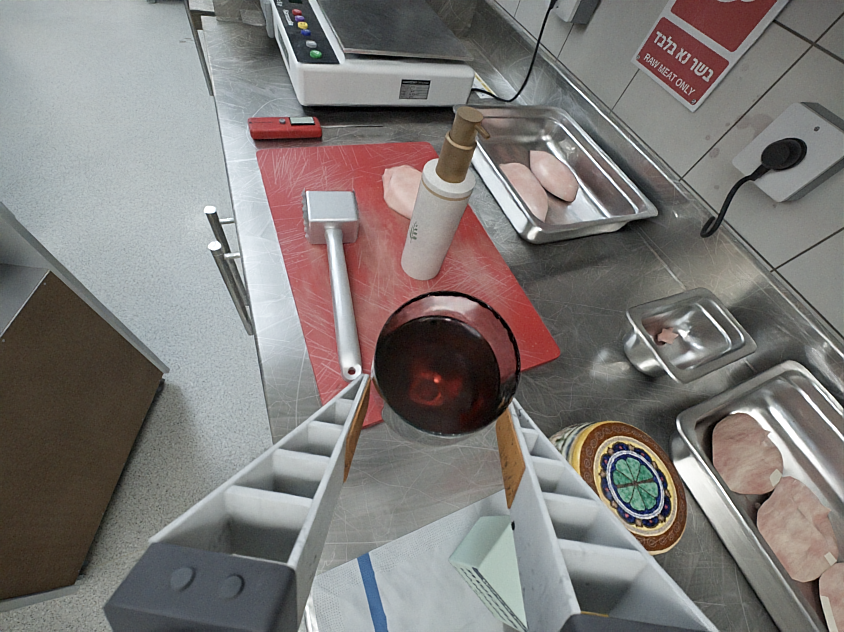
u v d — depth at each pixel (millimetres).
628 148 621
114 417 909
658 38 559
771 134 425
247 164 524
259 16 702
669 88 560
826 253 442
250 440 1130
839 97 404
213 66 642
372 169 555
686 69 533
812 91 423
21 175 1477
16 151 1538
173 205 1561
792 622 314
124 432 958
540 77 767
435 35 671
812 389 442
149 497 996
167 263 1402
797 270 471
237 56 677
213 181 1686
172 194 1592
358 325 402
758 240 503
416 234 396
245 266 429
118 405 919
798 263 469
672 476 299
